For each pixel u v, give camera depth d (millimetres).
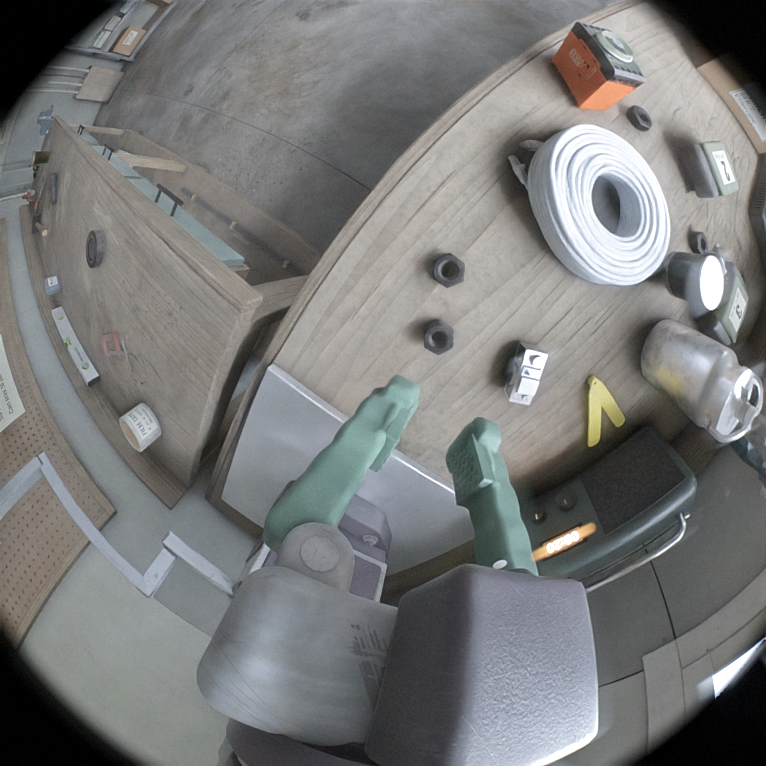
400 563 487
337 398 347
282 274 993
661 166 123
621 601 188
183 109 736
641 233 144
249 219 905
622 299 220
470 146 192
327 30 497
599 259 169
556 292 240
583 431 301
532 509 315
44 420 298
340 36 526
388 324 293
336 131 830
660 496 173
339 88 712
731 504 105
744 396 76
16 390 221
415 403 125
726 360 103
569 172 143
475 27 404
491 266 245
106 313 384
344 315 297
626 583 204
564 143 130
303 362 333
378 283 275
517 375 261
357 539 379
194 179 832
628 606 170
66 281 384
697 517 158
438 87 660
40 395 307
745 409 76
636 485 213
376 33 508
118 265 322
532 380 249
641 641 103
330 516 63
